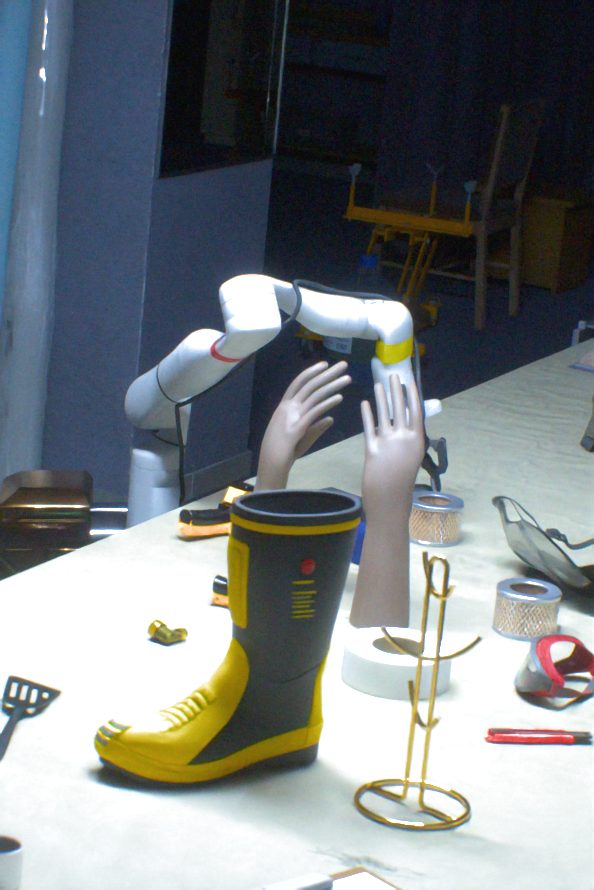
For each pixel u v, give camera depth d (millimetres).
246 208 7290
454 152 10983
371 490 3740
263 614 3115
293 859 2941
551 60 11831
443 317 10219
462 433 5001
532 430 5077
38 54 6661
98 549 4044
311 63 12894
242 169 7219
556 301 10779
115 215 6852
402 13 10271
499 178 9953
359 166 9501
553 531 4113
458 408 5203
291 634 3128
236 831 3005
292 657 3144
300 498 3198
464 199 10211
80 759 3179
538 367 5654
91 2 6761
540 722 3460
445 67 10646
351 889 2859
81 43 6801
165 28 6671
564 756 3343
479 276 9992
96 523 5767
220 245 7194
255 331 3998
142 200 6802
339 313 4147
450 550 4216
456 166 10997
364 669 3504
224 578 3818
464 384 9080
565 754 3351
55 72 6678
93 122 6830
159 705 3392
